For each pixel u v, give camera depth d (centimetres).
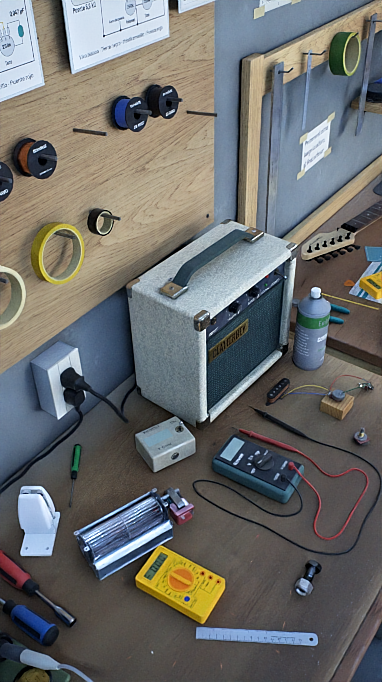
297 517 110.5
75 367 114.8
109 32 92.9
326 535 107.7
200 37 113.3
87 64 91.7
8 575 100.7
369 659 181.2
